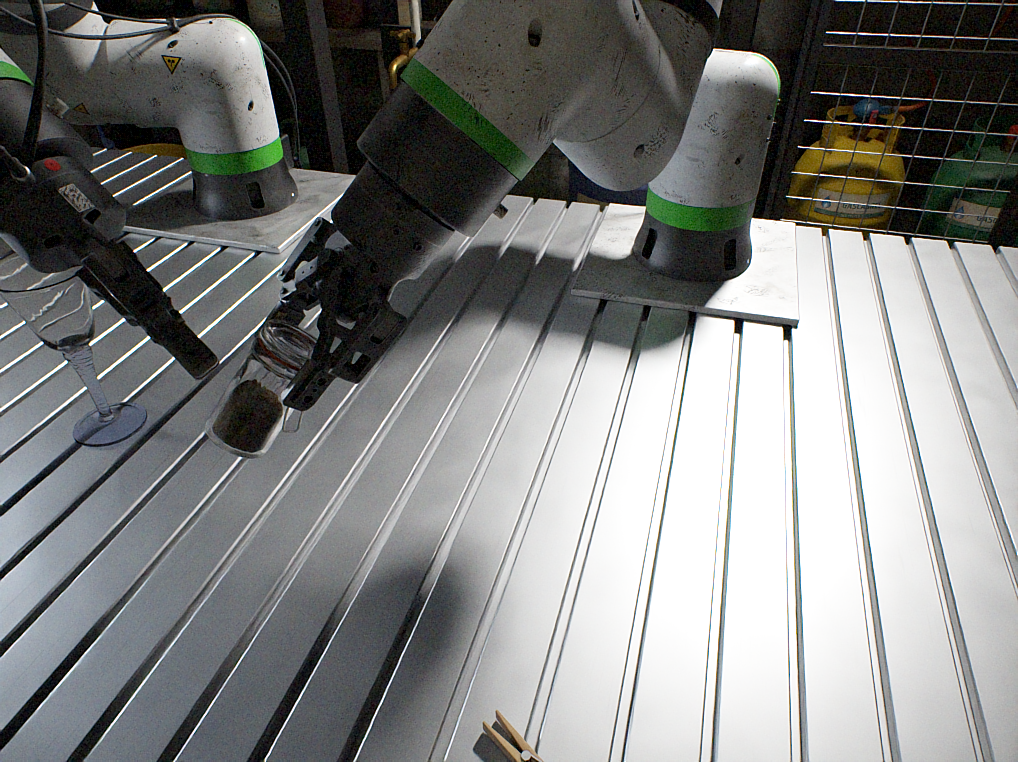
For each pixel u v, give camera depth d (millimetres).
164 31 951
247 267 969
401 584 557
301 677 504
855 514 627
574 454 672
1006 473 649
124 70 944
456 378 768
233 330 846
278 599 562
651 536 608
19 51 906
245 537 604
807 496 628
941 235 2090
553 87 439
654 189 893
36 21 463
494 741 458
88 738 469
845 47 1771
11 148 477
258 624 542
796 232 1039
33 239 491
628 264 948
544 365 785
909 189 2398
